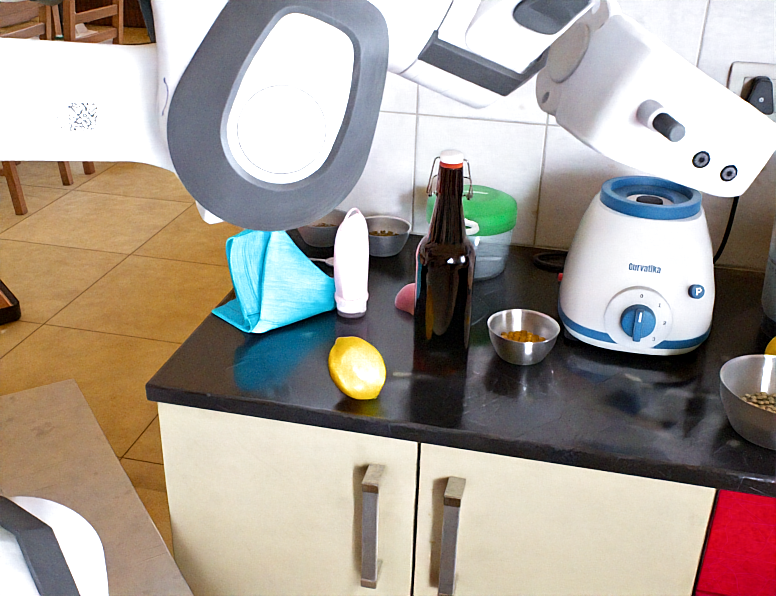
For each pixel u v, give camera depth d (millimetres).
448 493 1001
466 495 1038
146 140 483
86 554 508
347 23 367
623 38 394
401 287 1297
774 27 1226
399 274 1337
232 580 1190
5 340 2863
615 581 1043
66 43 464
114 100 471
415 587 1120
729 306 1265
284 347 1132
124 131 478
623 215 1105
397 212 1475
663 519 990
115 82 469
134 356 2791
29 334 2902
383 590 1135
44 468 1157
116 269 3363
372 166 1450
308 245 1428
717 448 958
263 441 1073
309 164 380
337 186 394
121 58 471
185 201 4028
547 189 1400
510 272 1352
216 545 1168
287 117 372
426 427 984
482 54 401
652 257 1086
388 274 1336
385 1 385
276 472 1089
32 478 1138
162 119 387
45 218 3807
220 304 1236
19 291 3180
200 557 1184
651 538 1005
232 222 399
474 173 1416
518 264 1379
